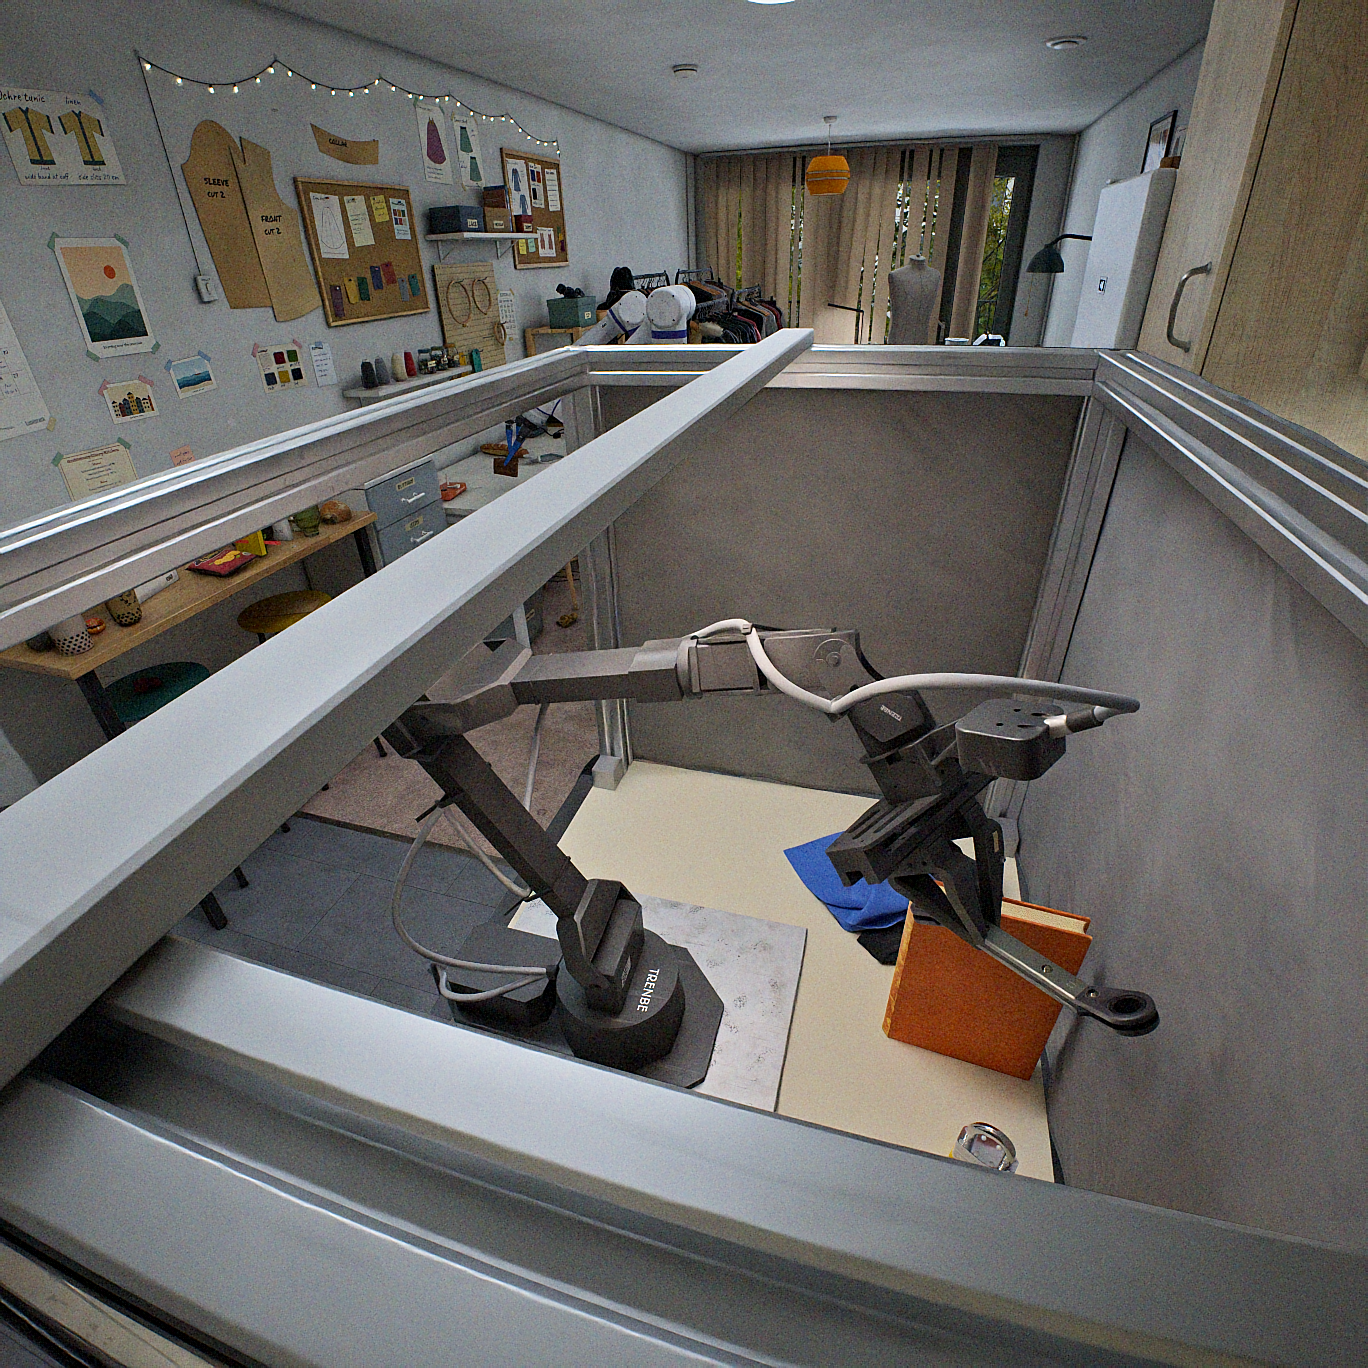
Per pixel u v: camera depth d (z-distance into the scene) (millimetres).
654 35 2750
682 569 960
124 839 107
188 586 1861
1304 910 335
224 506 397
